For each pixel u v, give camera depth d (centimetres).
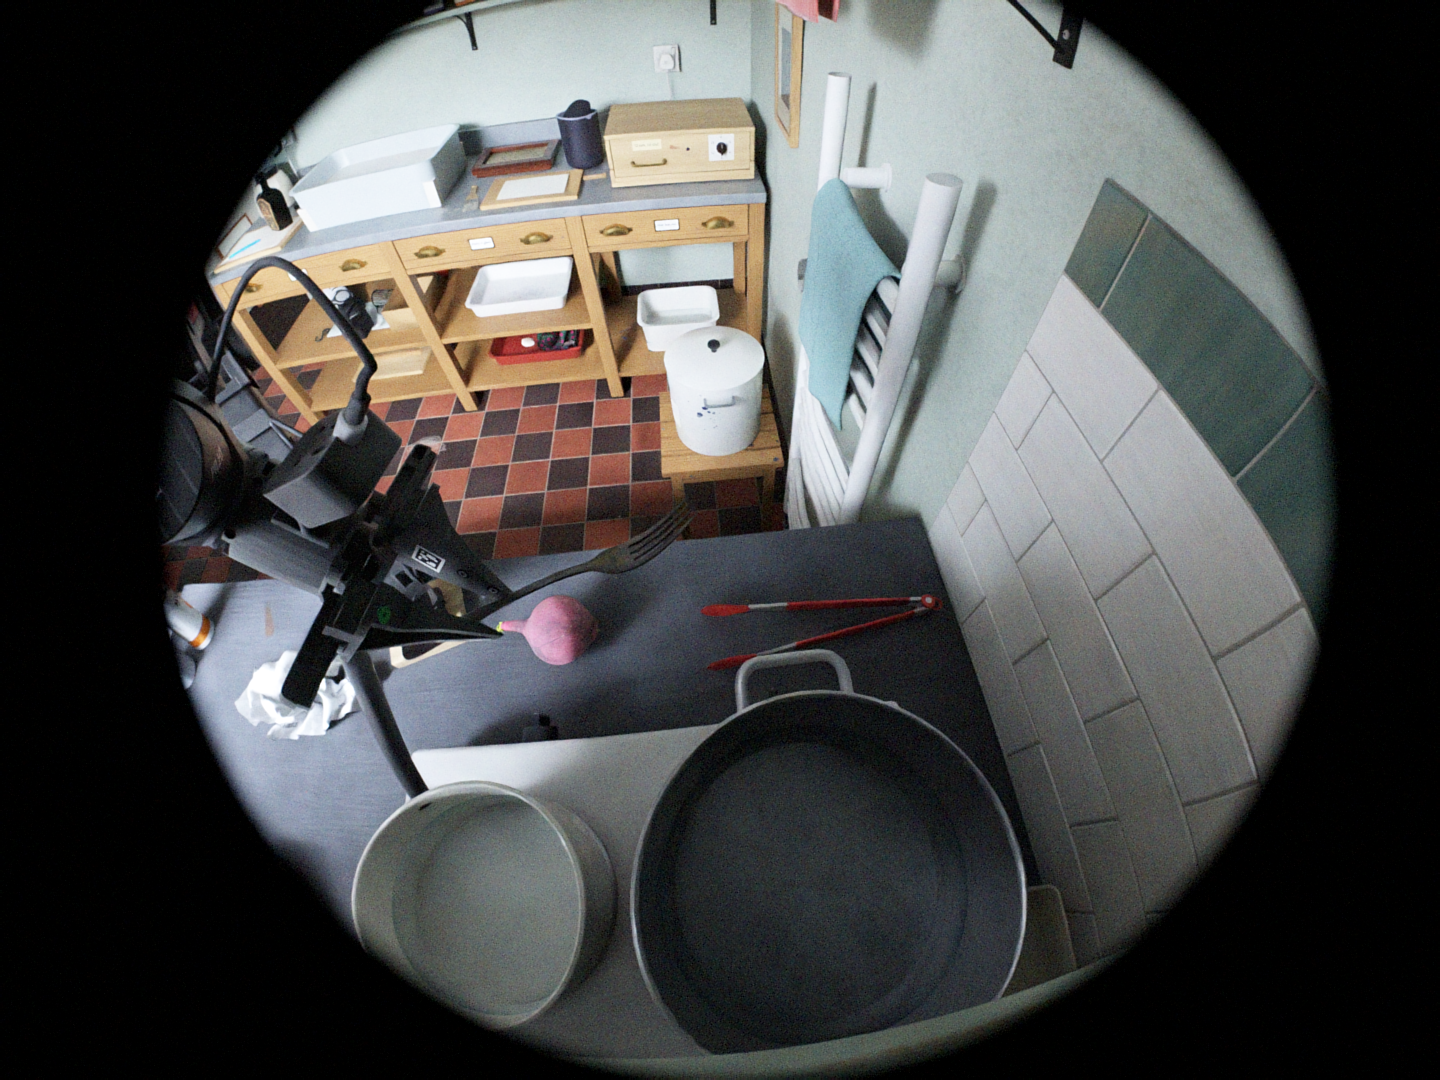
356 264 147.8
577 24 149.2
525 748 44.5
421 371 202.7
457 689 54.6
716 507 179.4
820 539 66.4
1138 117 26.8
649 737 45.4
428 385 199.0
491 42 148.3
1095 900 36.0
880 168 67.0
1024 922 23.4
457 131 169.0
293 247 139.6
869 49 66.3
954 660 57.1
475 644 57.7
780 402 182.7
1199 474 26.8
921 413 66.9
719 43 160.5
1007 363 46.6
